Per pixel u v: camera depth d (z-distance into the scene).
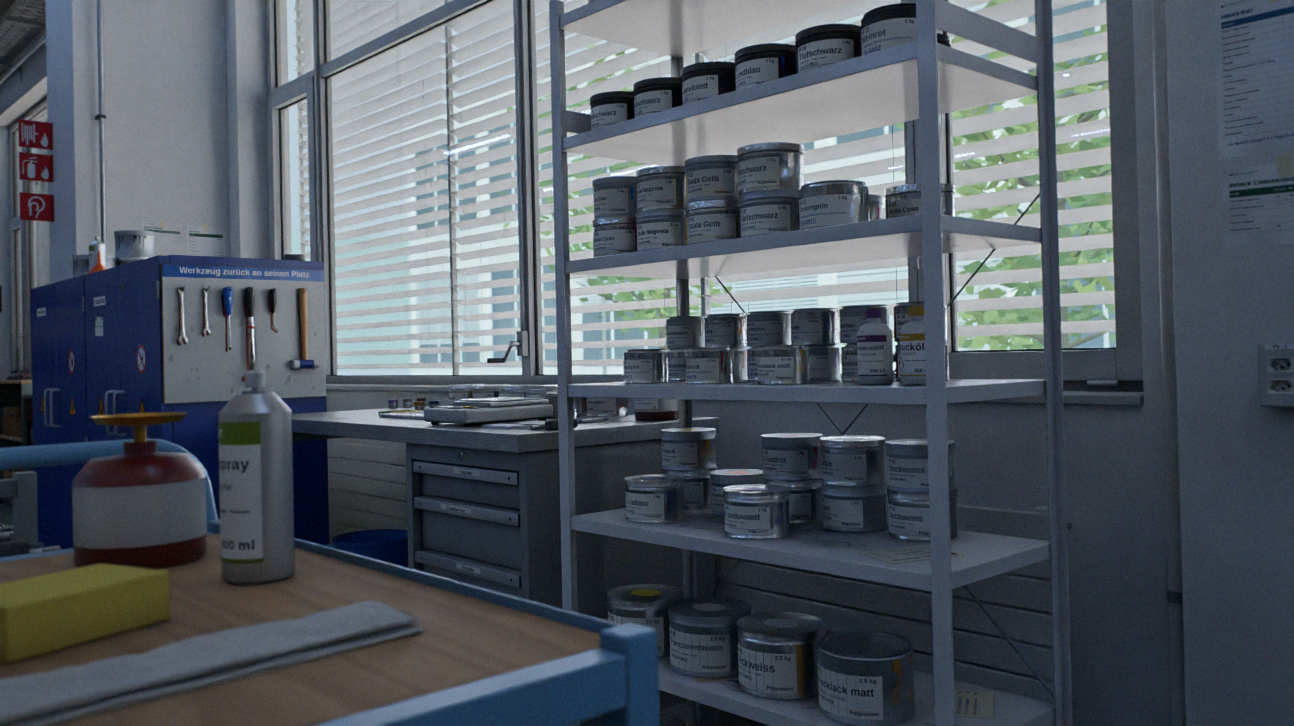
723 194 2.089
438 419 2.890
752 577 2.914
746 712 1.964
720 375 2.140
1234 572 1.951
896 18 1.763
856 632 1.988
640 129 2.167
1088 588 2.318
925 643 2.506
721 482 2.326
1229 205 1.950
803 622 2.067
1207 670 1.987
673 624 2.175
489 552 2.692
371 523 4.550
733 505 2.041
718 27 2.391
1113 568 2.276
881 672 1.830
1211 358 1.976
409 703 0.616
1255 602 1.925
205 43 5.917
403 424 2.984
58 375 4.572
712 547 2.025
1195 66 1.992
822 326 2.170
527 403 2.944
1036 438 2.404
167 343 3.578
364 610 0.800
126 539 1.026
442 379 4.627
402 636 0.762
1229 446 1.955
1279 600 1.896
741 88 2.013
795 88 1.862
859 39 1.888
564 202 2.380
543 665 0.686
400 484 4.363
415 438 2.846
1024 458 2.426
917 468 1.960
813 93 1.894
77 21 5.471
